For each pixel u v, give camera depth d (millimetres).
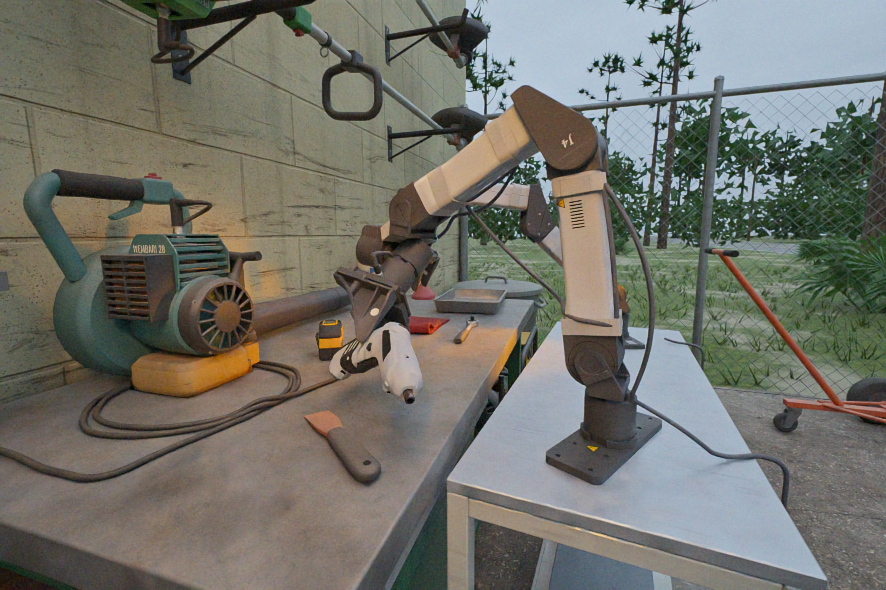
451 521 456
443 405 572
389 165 1780
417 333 988
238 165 991
